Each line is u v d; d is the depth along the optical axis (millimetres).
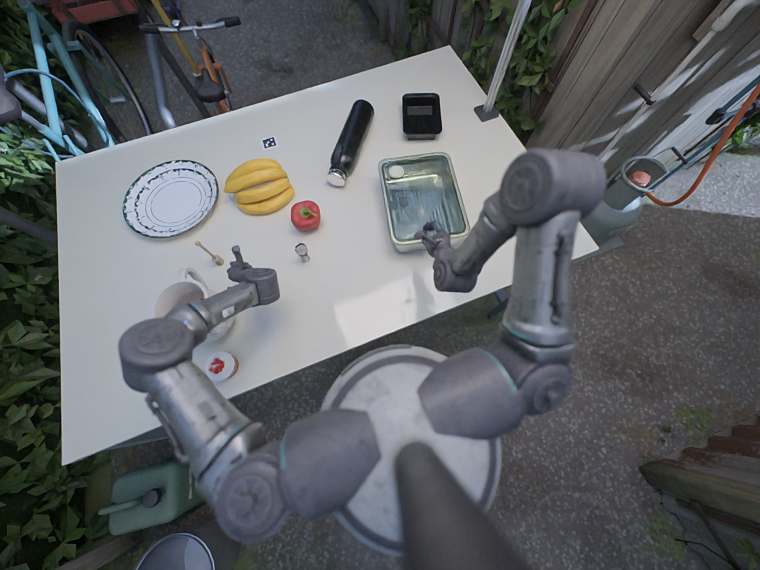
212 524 1173
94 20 2021
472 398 351
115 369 719
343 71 2174
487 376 361
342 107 994
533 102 1136
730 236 1638
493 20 1127
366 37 2295
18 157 1538
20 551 1049
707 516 1055
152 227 838
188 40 2337
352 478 331
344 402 380
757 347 1437
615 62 834
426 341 1488
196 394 394
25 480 1113
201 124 985
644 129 1231
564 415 1357
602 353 1445
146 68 2238
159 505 1054
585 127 1060
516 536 1211
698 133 1460
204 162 930
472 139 932
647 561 1175
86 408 690
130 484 1079
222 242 830
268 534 331
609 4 793
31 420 1216
